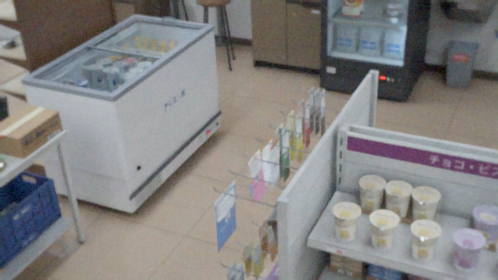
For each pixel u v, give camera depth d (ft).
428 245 5.829
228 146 15.443
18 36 13.843
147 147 12.964
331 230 6.392
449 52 17.269
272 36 18.549
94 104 11.875
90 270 11.792
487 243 6.020
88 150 12.560
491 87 17.626
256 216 13.006
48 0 13.016
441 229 6.331
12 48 13.236
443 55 18.299
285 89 18.022
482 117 16.189
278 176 7.209
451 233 6.273
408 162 6.439
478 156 6.113
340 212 6.145
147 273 11.661
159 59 13.000
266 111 16.924
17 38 13.738
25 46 12.627
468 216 6.455
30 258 11.241
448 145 6.350
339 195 6.891
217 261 11.869
